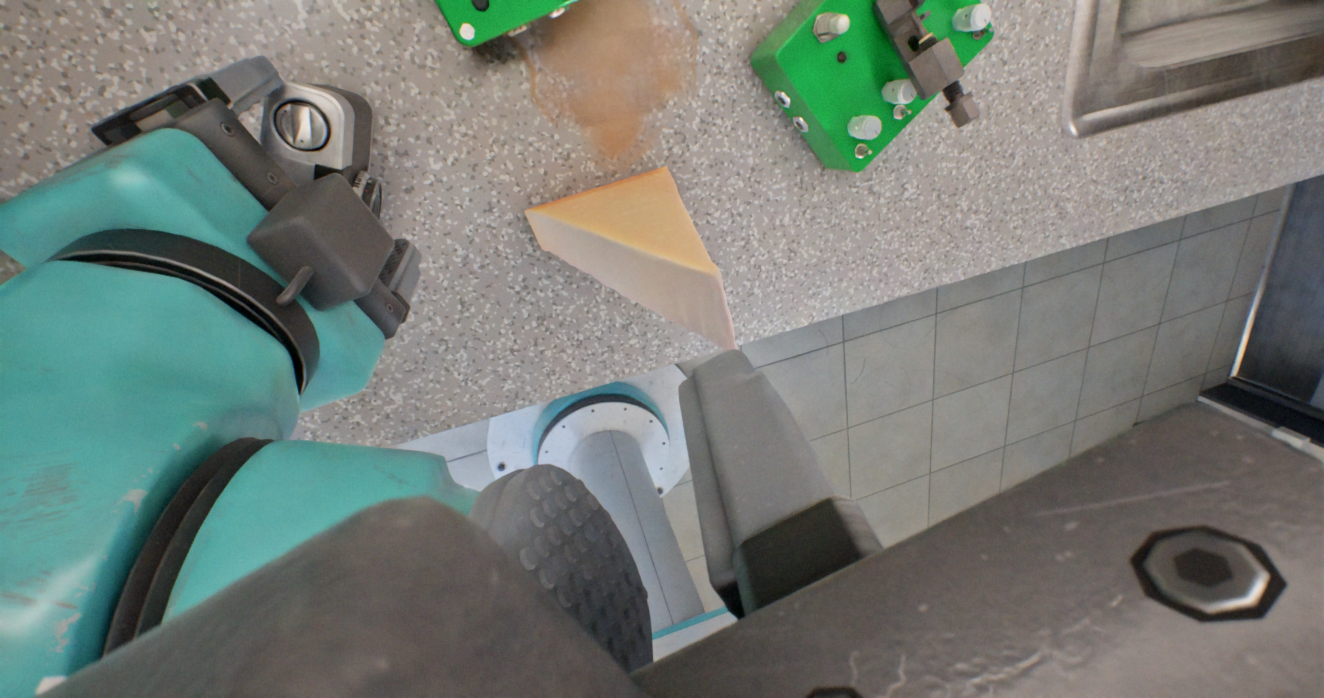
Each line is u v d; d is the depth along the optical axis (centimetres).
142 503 10.0
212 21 26.4
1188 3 60.7
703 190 36.4
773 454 5.7
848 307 43.3
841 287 42.4
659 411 137.6
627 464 118.7
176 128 17.0
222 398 13.5
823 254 40.8
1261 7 61.5
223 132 17.9
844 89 32.7
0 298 12.5
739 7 32.6
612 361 39.5
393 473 12.5
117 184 14.7
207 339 14.2
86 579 9.0
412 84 29.6
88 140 26.8
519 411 132.3
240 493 11.0
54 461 9.8
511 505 7.9
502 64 30.4
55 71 25.6
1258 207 183.4
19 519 9.1
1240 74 44.8
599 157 33.7
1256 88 45.7
